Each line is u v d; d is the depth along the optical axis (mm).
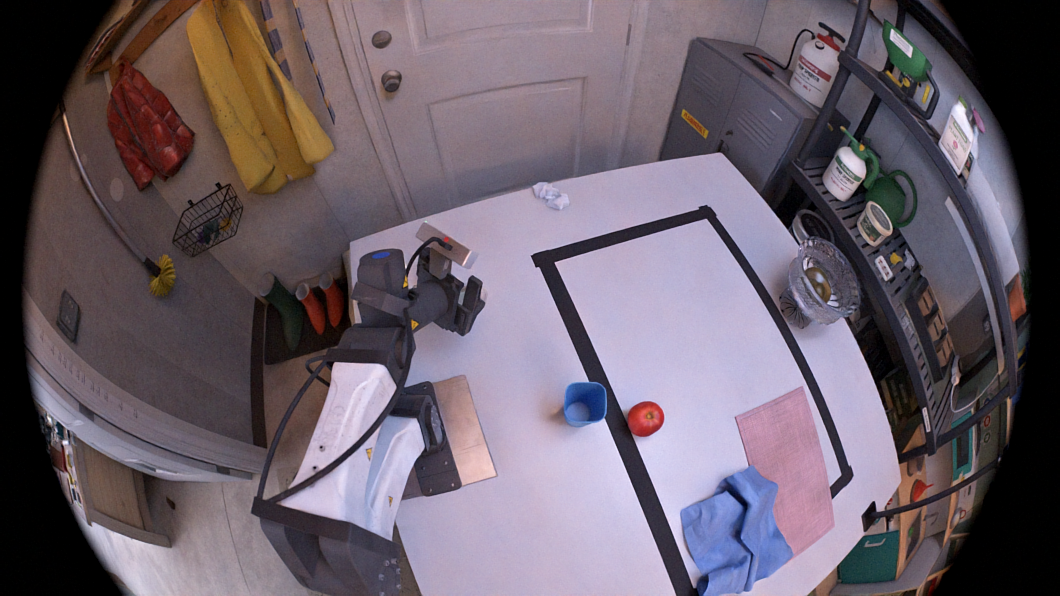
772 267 750
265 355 1422
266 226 1214
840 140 902
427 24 832
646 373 632
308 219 1289
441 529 494
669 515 495
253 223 1169
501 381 631
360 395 302
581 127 1381
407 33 834
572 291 724
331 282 1510
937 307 522
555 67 1099
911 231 684
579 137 1428
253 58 569
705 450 550
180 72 513
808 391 586
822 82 739
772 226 820
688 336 667
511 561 466
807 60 735
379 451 362
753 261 759
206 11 358
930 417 409
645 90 1278
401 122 1104
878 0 307
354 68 854
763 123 921
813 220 990
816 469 493
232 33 491
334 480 228
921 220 618
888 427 500
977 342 325
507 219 824
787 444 532
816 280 571
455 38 912
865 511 402
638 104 1337
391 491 325
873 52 527
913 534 387
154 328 710
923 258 643
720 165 942
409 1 751
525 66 1066
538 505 518
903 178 658
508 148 1370
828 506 442
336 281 1634
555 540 485
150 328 687
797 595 346
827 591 711
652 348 657
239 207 1073
